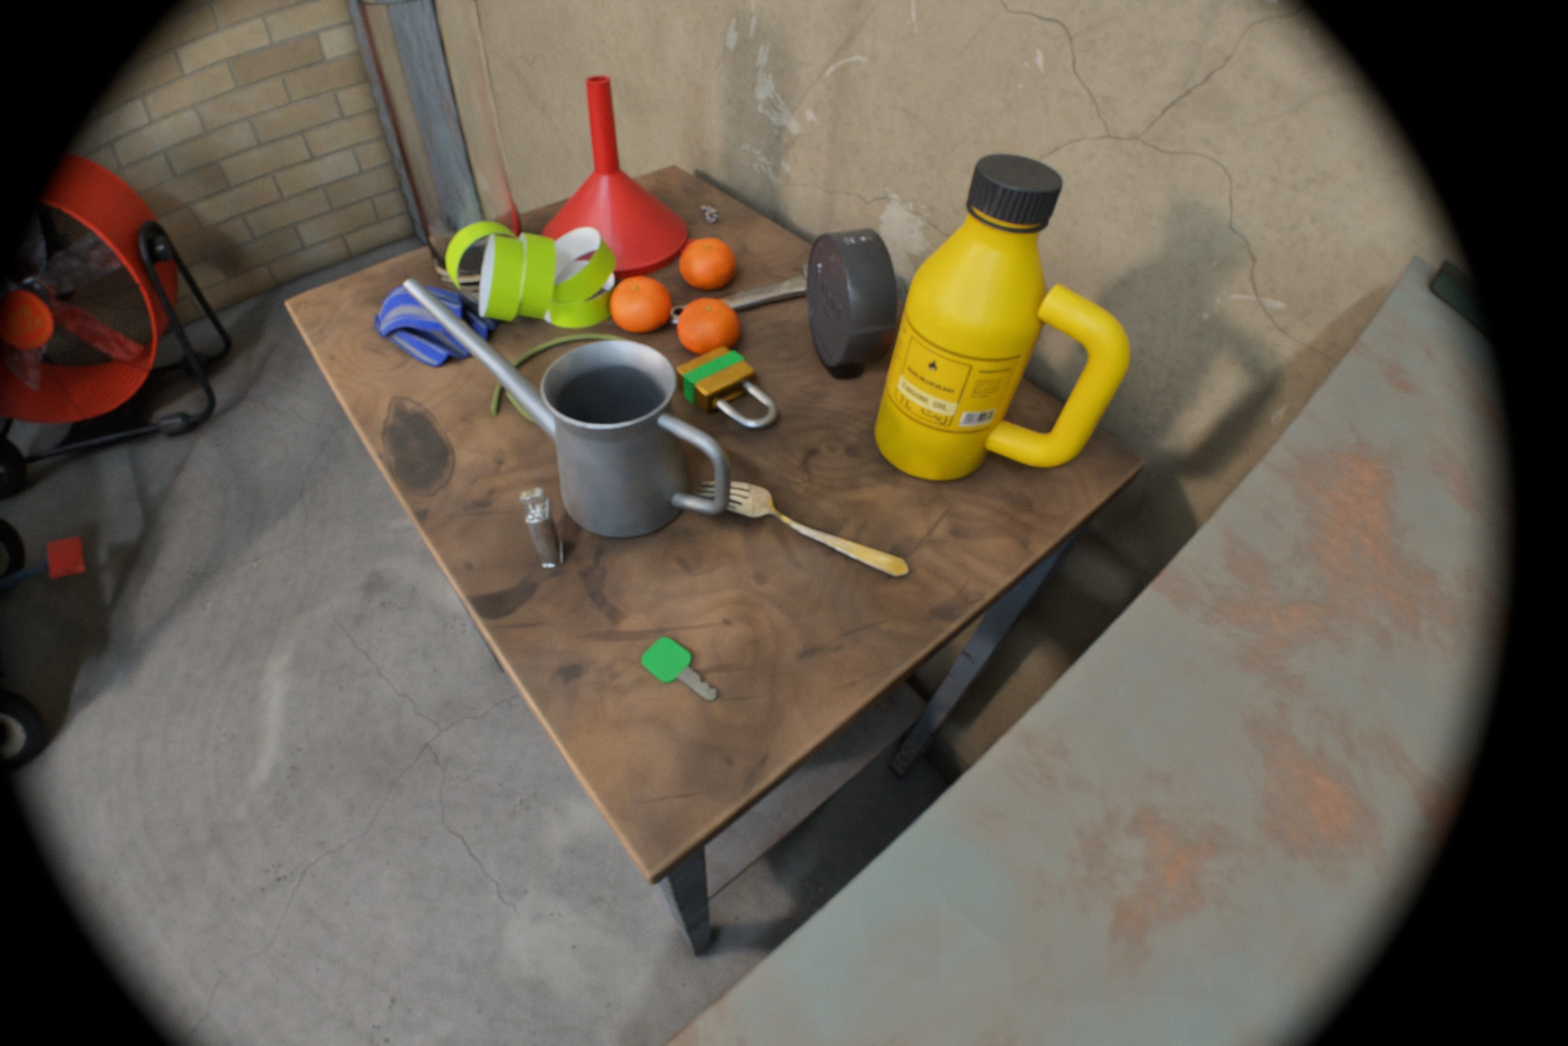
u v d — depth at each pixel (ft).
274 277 6.445
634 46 2.598
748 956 3.116
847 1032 0.342
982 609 1.416
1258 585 0.533
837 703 1.250
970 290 1.234
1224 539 0.562
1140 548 1.940
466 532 1.471
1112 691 0.472
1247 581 0.535
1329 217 1.158
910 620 1.365
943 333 1.294
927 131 1.803
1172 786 0.428
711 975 3.059
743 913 3.238
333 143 6.004
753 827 2.841
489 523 1.488
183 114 4.965
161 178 5.174
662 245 2.131
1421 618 0.513
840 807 3.575
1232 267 1.367
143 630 4.053
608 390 1.464
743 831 2.829
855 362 1.744
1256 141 1.196
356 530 4.624
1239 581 0.535
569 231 2.090
